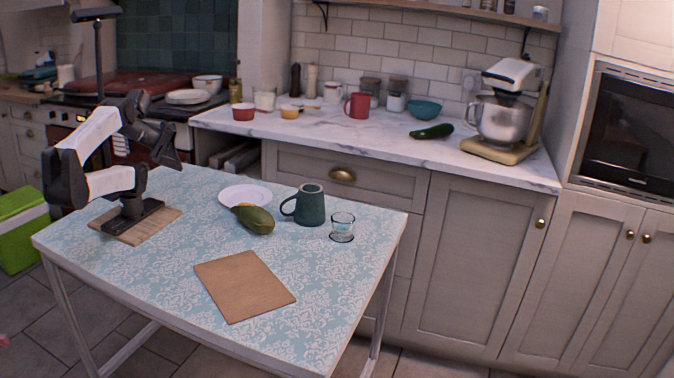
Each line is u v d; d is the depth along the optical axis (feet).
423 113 5.432
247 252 3.070
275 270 2.916
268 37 5.583
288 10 5.930
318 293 2.717
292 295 2.658
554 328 4.481
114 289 2.574
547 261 4.182
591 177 3.684
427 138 4.735
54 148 2.270
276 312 2.513
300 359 2.171
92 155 5.939
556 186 3.756
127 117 2.866
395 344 5.698
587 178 3.704
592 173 3.664
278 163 4.937
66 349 4.813
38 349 4.672
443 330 5.056
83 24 6.518
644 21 2.933
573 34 3.968
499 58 5.292
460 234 4.468
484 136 4.315
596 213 3.780
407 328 5.207
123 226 3.119
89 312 5.606
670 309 3.786
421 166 4.188
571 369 4.579
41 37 8.328
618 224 3.744
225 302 2.528
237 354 2.366
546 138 5.002
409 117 5.674
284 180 4.970
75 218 3.286
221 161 5.487
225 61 6.800
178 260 2.912
